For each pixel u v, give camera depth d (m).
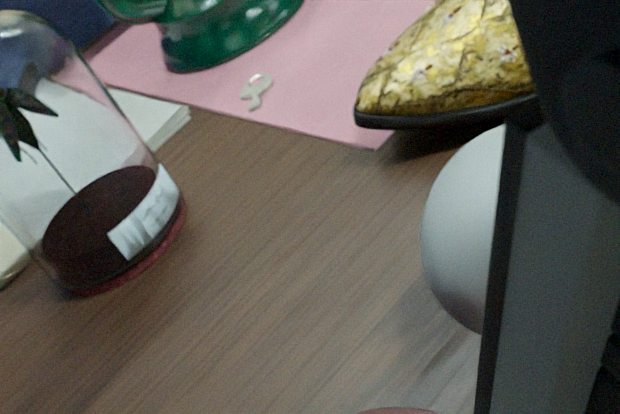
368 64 0.503
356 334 0.349
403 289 0.355
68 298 0.468
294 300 0.382
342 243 0.395
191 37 0.595
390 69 0.409
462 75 0.390
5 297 0.500
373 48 0.514
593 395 0.062
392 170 0.418
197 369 0.378
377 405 0.318
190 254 0.445
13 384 0.433
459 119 0.396
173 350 0.395
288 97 0.518
